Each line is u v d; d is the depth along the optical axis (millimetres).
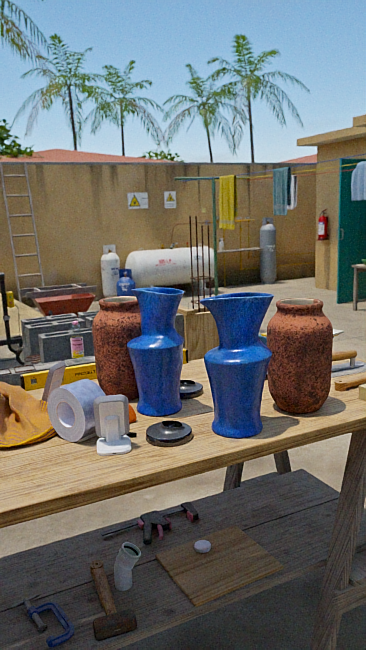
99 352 1569
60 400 1320
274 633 1814
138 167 8949
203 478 2884
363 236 7867
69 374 1790
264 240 9958
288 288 9535
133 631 1368
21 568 1632
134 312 1560
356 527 1530
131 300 1640
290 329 1379
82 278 8857
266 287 9761
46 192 8369
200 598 1458
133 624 1360
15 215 7977
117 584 1517
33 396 1666
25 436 1355
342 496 1565
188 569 1578
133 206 9026
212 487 2787
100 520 2527
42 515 1062
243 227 10039
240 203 9922
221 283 10039
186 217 9491
